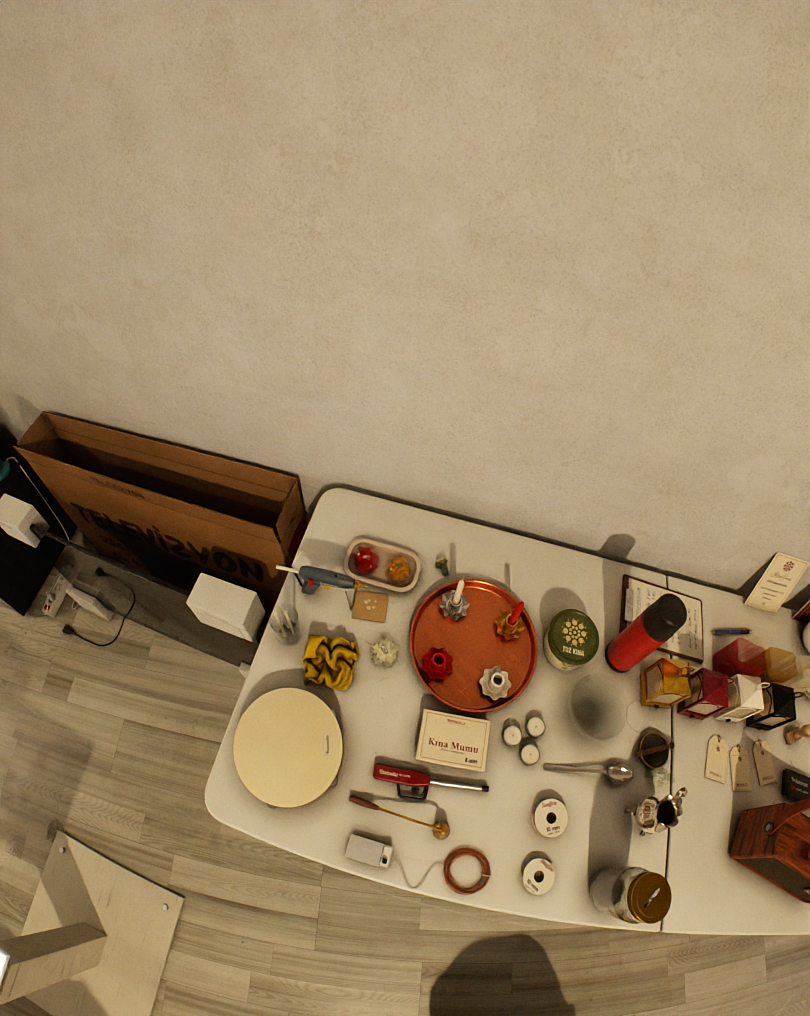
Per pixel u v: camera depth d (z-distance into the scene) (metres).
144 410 1.139
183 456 1.214
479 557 1.019
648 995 0.983
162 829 1.225
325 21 0.419
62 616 1.598
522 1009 0.986
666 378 0.681
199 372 0.974
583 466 0.886
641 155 0.453
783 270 0.482
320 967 1.045
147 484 1.405
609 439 0.815
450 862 0.668
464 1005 0.997
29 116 0.546
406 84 0.466
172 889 1.124
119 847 1.169
